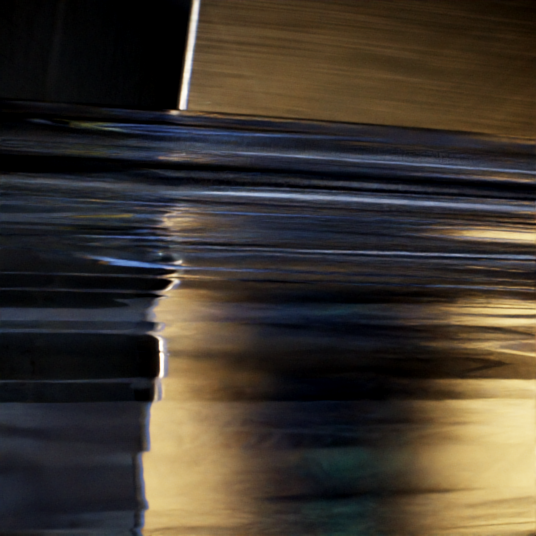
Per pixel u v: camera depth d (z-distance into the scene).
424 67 0.257
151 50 1.004
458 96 0.257
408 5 0.257
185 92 0.261
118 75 0.892
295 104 0.260
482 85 0.257
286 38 0.259
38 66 0.683
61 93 0.740
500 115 0.257
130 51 0.923
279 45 0.259
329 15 0.259
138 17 0.935
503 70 0.256
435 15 0.257
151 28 0.992
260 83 0.260
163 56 1.104
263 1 0.259
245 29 0.260
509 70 0.256
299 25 0.259
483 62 0.257
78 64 0.772
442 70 0.257
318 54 0.259
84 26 0.773
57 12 0.717
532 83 0.256
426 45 0.257
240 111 0.260
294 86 0.259
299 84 0.259
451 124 0.257
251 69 0.260
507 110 0.256
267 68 0.260
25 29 0.648
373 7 0.258
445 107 0.257
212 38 0.260
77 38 0.760
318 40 0.259
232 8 0.260
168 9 0.985
